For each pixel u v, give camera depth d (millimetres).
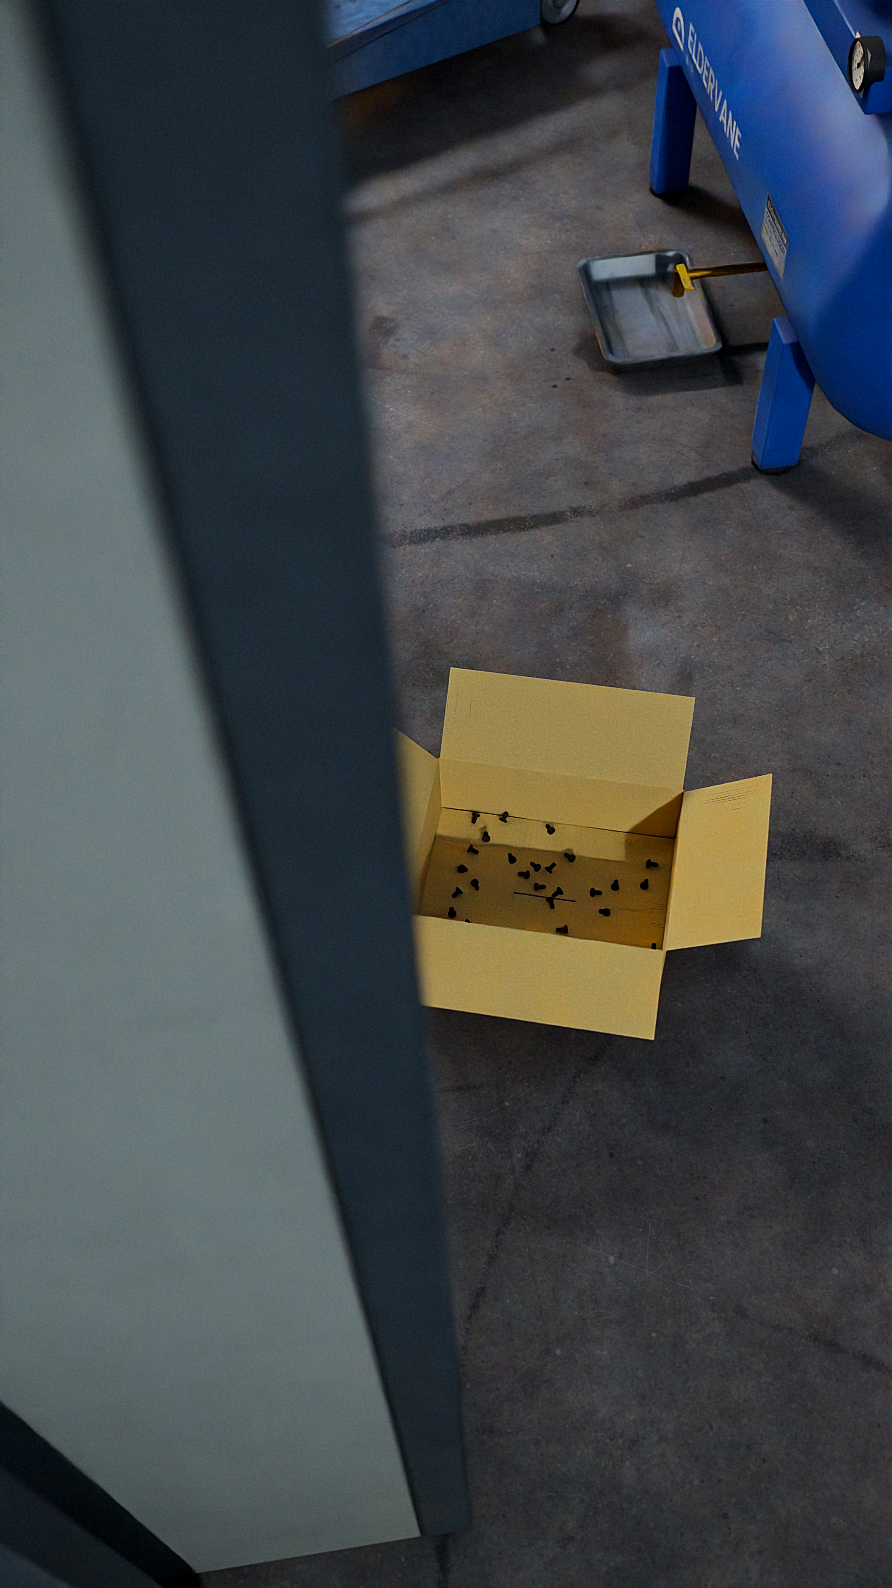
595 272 2585
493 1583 1468
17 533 338
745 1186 1685
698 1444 1534
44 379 305
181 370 307
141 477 331
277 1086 594
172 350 303
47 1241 694
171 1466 1095
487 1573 1473
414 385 2460
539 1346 1593
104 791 420
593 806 1920
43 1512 938
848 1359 1577
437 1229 756
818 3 1974
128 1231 699
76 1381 884
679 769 1855
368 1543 1482
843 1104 1737
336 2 255
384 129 2877
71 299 291
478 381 2462
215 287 292
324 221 284
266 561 355
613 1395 1563
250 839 453
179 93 260
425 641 2150
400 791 443
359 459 334
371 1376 971
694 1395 1561
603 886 1908
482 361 2489
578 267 2562
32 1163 620
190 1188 667
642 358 2425
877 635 2133
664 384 2445
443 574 2222
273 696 396
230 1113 608
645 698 1852
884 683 2084
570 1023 1678
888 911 1880
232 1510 1255
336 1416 1044
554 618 2168
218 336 302
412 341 2523
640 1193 1684
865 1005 1807
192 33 252
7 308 290
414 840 1821
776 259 2079
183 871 459
